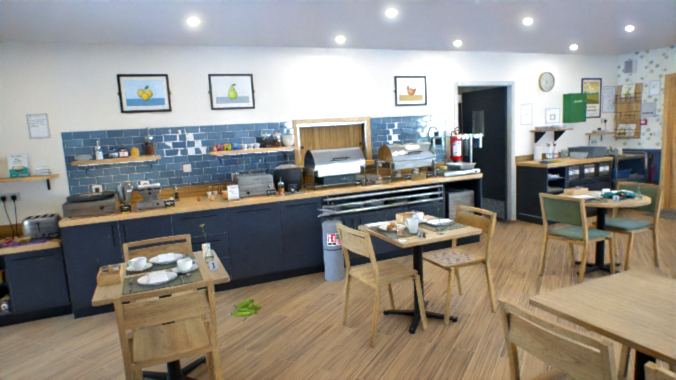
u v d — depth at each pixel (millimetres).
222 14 3563
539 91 6721
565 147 7080
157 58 4546
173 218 4095
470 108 7278
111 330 3617
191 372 2903
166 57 4580
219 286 4389
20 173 4083
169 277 2503
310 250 4689
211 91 4778
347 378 2735
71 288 3817
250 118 5000
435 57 5902
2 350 3358
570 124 7068
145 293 2072
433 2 3555
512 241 5610
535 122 6758
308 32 4393
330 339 3258
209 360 2704
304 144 5357
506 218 6838
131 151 4460
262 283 4559
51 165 4273
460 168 5444
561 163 6244
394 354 2992
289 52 5097
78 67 4274
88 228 3820
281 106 5129
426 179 5203
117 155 4428
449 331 3278
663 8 4164
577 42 5843
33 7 3092
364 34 4633
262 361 2996
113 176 4498
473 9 3844
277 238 4526
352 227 4825
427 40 5153
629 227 4224
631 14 4351
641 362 1857
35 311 3899
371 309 3756
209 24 3857
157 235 4054
